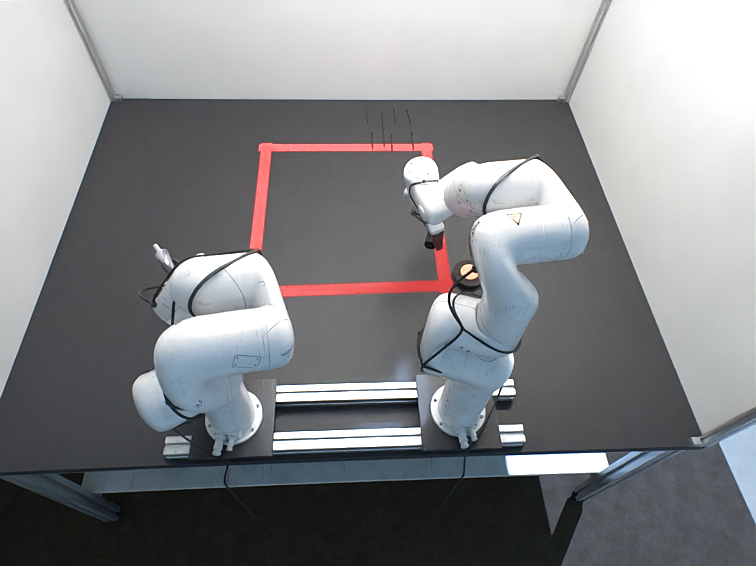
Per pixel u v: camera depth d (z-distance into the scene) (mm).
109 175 1628
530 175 807
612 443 1210
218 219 1545
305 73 1783
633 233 1499
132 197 1581
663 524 1777
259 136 1753
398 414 1230
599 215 1607
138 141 1718
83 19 1600
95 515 1613
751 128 1069
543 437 1212
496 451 1190
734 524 1787
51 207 1442
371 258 1484
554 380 1293
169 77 1774
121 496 1766
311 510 1760
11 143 1278
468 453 1185
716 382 1179
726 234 1140
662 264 1366
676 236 1308
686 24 1263
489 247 718
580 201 1637
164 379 624
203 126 1771
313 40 1685
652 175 1404
